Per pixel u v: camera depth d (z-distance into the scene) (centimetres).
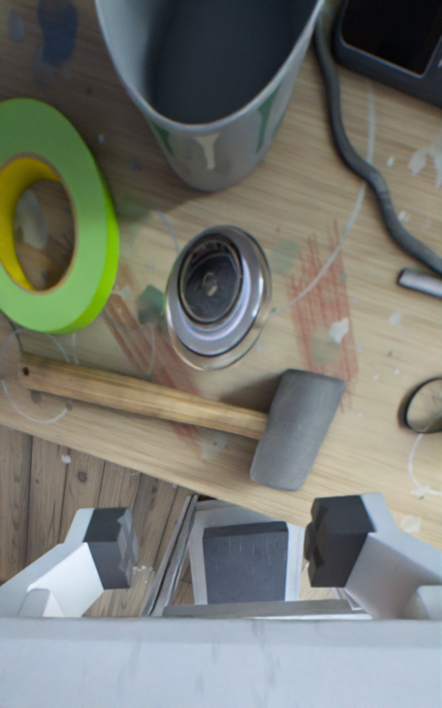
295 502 41.6
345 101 25.4
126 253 32.2
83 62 26.7
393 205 27.6
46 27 26.1
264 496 41.9
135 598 162.0
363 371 33.6
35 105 26.0
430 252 28.2
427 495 38.4
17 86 28.0
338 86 24.7
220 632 5.6
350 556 8.2
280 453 33.9
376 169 26.8
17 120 26.6
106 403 37.3
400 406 34.6
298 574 125.2
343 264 29.9
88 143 28.9
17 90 28.1
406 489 38.5
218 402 35.1
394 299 30.5
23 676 5.6
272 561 112.8
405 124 25.4
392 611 7.8
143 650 5.5
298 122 26.3
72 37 26.1
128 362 36.9
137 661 5.4
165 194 29.7
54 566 8.4
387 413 35.1
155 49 24.9
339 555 8.2
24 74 27.5
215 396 37.1
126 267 32.8
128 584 10.0
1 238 31.7
